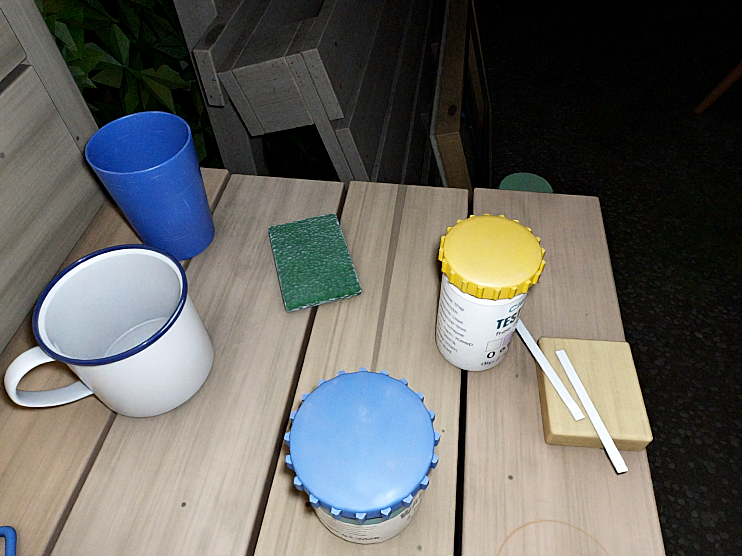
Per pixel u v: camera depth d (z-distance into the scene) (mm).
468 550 293
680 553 1002
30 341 390
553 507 306
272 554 294
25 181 383
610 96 1975
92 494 318
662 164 1719
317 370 367
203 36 683
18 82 368
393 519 266
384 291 410
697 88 1992
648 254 1477
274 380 363
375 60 874
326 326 391
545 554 291
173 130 406
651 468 1104
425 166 1049
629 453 324
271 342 383
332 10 701
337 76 697
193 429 342
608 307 394
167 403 341
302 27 694
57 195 416
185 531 303
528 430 336
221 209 474
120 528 305
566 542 294
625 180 1675
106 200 486
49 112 400
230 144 898
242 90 697
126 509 312
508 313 310
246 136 881
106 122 789
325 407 267
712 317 1338
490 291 287
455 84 1175
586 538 295
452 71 1215
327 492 242
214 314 400
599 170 1710
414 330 386
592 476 316
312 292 400
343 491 241
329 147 748
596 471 318
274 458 337
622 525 299
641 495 309
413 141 1090
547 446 329
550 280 412
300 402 352
